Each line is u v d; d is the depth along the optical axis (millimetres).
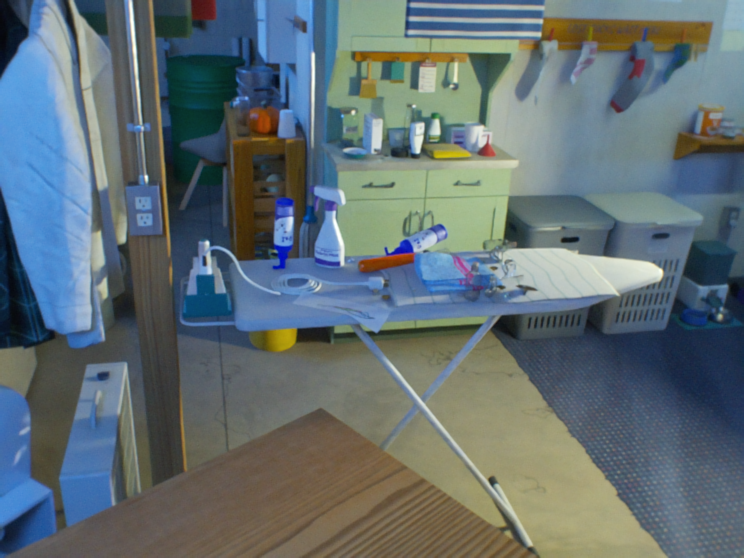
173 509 1325
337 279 1986
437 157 3146
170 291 1795
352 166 3053
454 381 3232
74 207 1442
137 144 1615
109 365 2218
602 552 2340
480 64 3387
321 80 3280
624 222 3402
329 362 3337
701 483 2662
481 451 2788
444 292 1935
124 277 4080
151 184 1654
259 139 3381
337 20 2929
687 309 3880
